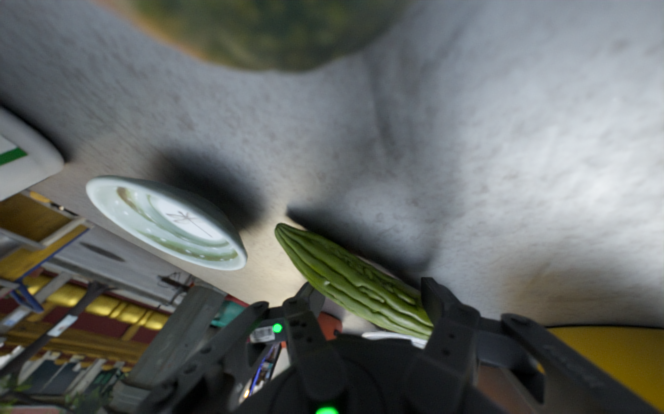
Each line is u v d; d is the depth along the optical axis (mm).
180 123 83
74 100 85
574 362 58
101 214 179
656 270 89
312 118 69
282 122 73
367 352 67
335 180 89
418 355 55
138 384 1206
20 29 67
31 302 1384
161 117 82
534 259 101
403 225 103
